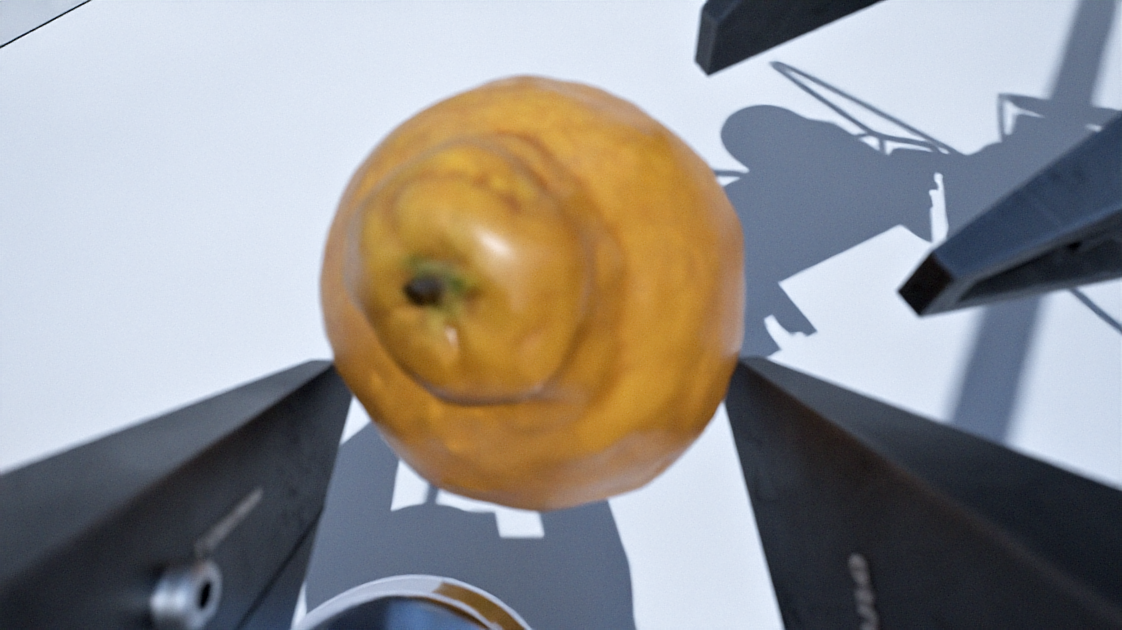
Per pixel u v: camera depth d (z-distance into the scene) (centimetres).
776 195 33.8
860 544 6.6
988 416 26.5
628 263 7.0
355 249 6.1
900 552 5.8
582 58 40.8
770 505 9.1
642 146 7.8
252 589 7.3
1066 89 38.7
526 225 5.7
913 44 41.4
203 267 31.2
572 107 7.9
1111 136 6.9
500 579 23.0
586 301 6.2
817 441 7.6
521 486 8.0
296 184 34.5
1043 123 36.9
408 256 5.8
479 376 6.0
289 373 9.5
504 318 5.7
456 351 6.0
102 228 32.7
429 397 7.3
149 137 36.7
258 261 31.4
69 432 26.3
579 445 7.2
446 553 23.5
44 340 28.9
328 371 10.0
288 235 32.4
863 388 27.3
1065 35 41.9
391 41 41.9
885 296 30.0
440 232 5.6
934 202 33.4
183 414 7.4
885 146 35.9
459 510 24.4
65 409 26.9
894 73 39.7
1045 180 7.3
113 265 31.3
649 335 7.2
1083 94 38.4
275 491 8.0
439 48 41.5
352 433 26.2
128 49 41.6
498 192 5.9
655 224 7.4
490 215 5.6
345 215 7.8
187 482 6.0
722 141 36.2
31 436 26.2
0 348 28.7
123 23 43.3
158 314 29.7
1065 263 8.5
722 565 23.2
